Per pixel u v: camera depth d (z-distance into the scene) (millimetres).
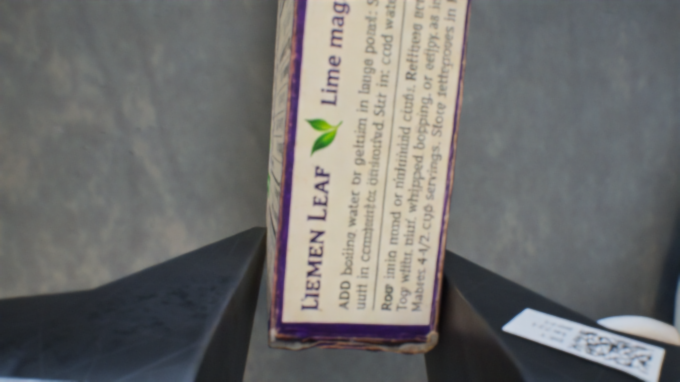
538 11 148
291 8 72
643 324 153
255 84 138
